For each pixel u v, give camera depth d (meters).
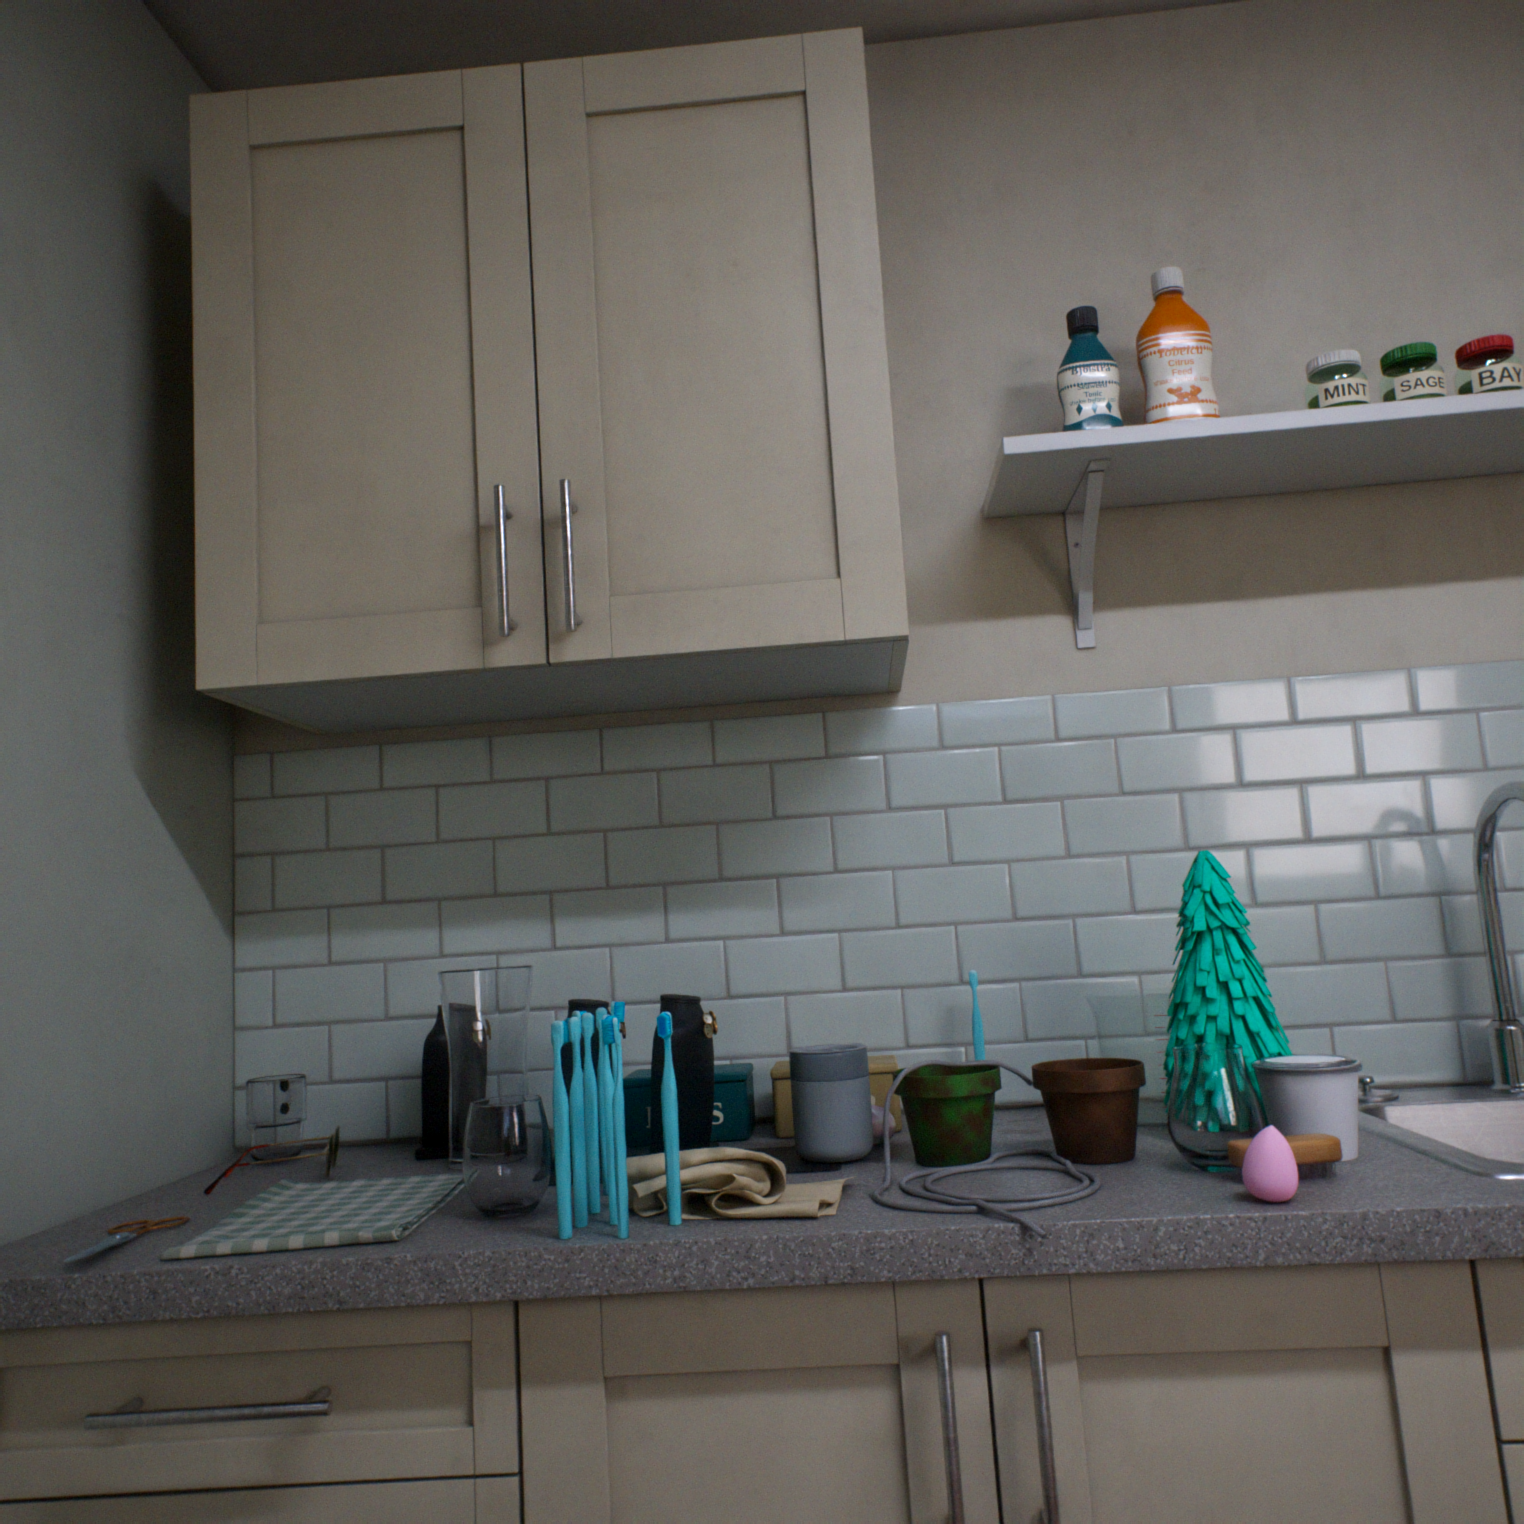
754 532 1.415
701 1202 1.166
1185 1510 1.026
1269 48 1.789
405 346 1.472
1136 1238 1.009
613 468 1.436
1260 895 1.632
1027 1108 1.617
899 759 1.687
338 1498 1.064
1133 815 1.656
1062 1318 1.043
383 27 1.742
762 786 1.695
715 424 1.434
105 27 1.583
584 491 1.426
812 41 1.478
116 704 1.487
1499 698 1.644
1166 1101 1.352
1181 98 1.789
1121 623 1.699
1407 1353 1.022
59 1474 1.083
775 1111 1.503
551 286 1.461
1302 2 1.794
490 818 1.715
